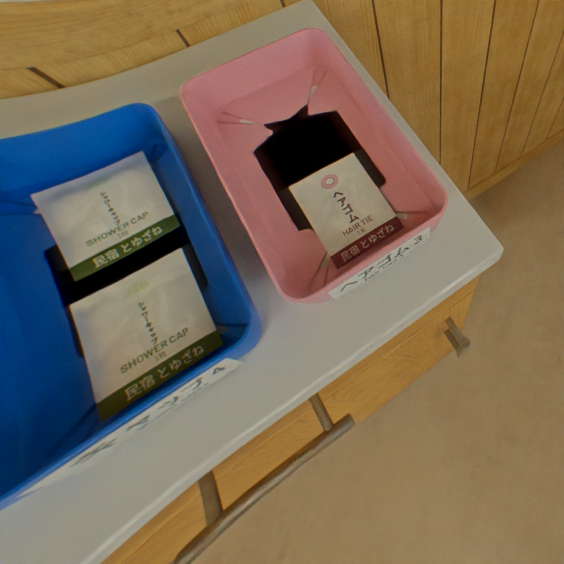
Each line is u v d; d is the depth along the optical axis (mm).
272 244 327
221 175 314
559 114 1240
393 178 364
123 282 307
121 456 270
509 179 1356
